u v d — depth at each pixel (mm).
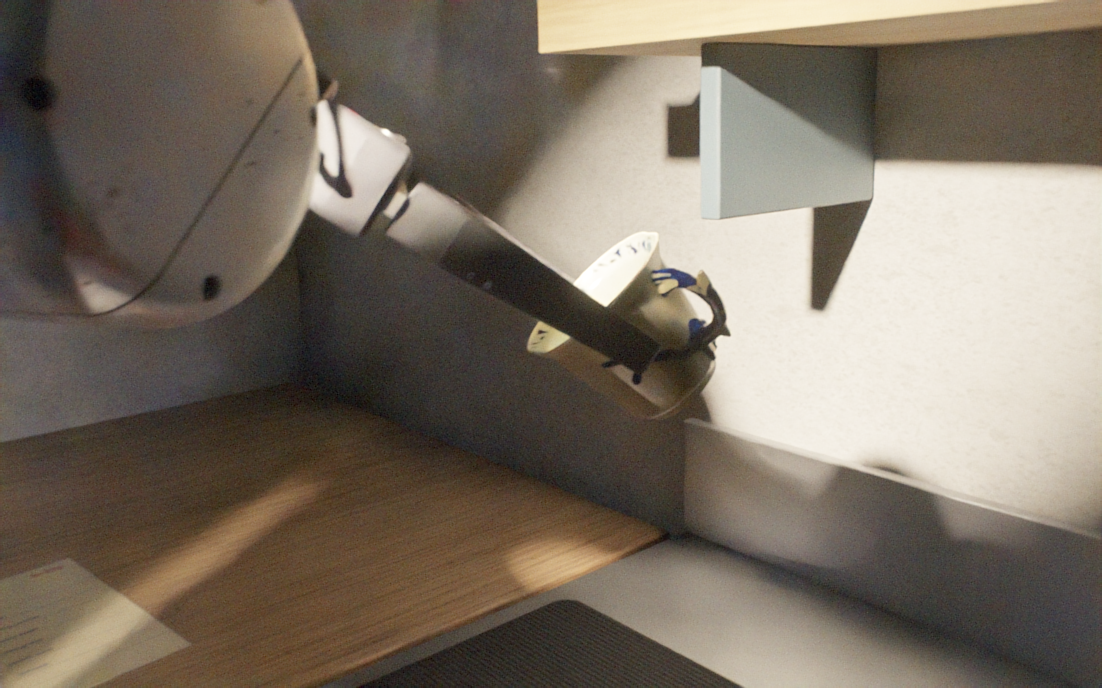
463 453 1073
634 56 829
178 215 215
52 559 840
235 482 1007
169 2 209
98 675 659
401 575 791
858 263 700
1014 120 601
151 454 1100
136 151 204
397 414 1231
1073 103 574
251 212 236
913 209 661
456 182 1053
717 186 576
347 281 1271
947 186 641
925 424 681
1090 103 567
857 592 730
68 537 884
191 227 219
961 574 663
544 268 381
